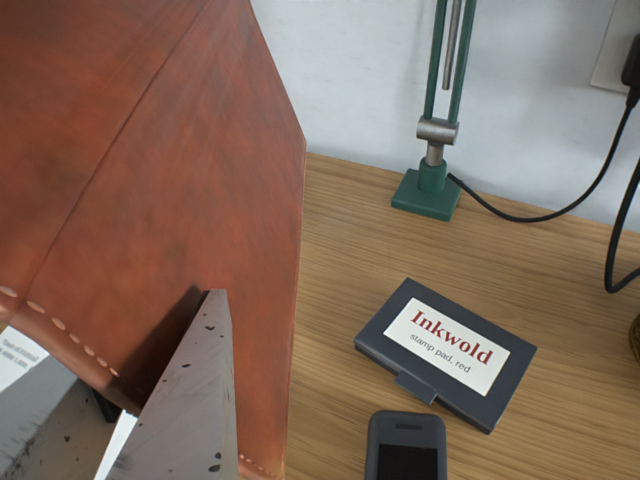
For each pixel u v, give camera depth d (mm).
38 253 60
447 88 351
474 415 257
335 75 436
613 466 239
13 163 64
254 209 152
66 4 90
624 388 273
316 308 341
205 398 66
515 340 291
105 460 263
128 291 79
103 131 80
